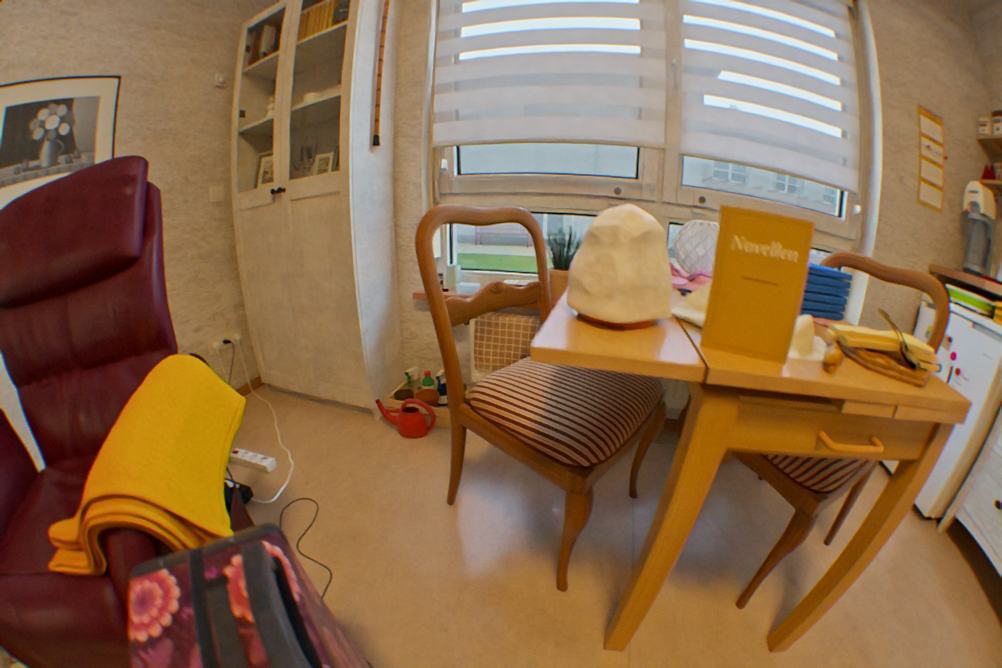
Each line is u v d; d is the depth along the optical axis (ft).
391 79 3.917
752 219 1.120
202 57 2.915
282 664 0.525
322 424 4.863
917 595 1.701
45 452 1.143
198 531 1.162
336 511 3.355
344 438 4.596
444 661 2.032
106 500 0.797
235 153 3.939
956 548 1.912
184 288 4.008
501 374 2.980
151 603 0.597
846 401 1.074
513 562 2.969
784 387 1.127
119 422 1.118
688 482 1.417
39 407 1.136
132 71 1.930
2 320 0.804
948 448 2.340
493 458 4.416
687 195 4.130
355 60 3.160
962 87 1.568
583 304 1.567
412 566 2.846
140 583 0.638
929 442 1.032
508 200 4.796
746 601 2.291
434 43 3.860
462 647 2.158
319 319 4.632
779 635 1.825
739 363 1.220
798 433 1.244
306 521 3.153
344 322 4.534
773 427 1.266
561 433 2.275
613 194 4.286
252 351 5.580
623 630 1.970
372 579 2.654
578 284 1.577
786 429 1.253
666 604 2.481
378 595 2.511
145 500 0.941
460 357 5.472
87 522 0.694
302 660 0.563
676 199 4.194
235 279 4.984
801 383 1.102
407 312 5.408
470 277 5.366
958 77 1.526
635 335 1.476
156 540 0.966
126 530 0.839
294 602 0.803
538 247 3.585
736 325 1.280
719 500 3.631
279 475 3.731
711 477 1.381
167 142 3.025
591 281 1.509
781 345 1.209
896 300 3.408
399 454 4.379
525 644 2.209
